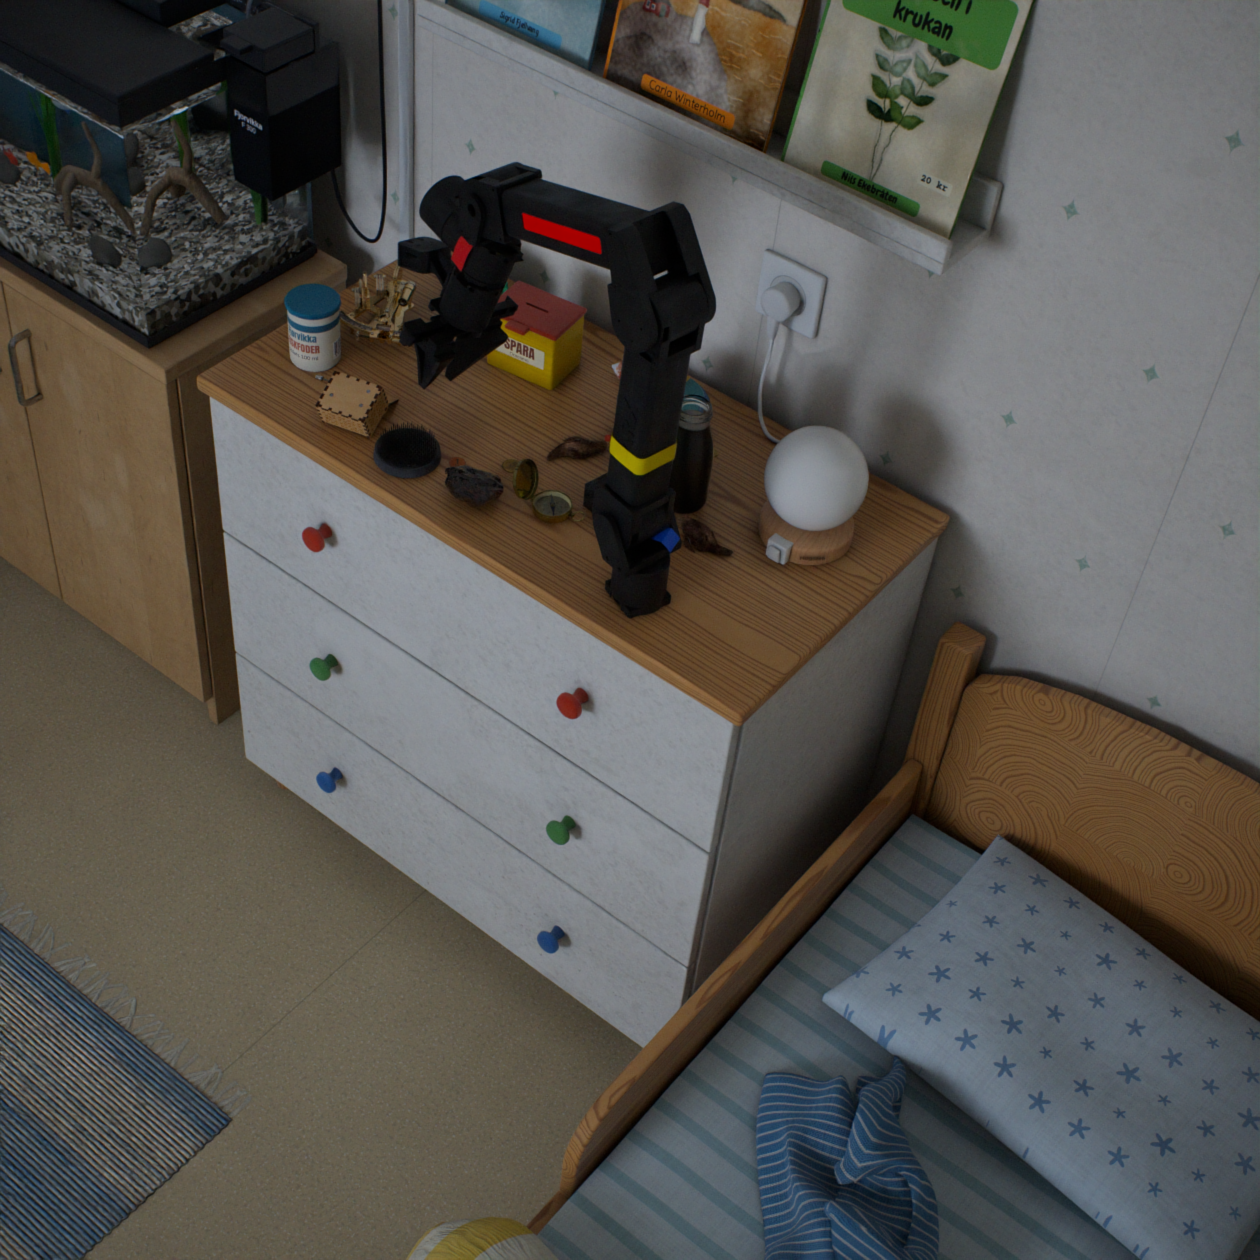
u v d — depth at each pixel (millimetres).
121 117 2095
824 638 1948
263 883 2613
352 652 2304
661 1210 1936
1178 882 2143
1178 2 1626
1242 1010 2097
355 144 2447
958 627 2174
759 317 2150
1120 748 2087
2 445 2724
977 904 2152
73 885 2584
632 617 1940
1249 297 1736
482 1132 2363
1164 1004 2060
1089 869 2227
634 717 1989
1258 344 1756
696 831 2030
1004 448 2022
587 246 1718
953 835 2354
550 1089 2415
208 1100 2359
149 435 2425
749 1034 2100
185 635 2675
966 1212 1965
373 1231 2255
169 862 2626
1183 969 2127
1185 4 1623
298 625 2355
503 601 2030
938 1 1759
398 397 2174
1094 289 1839
